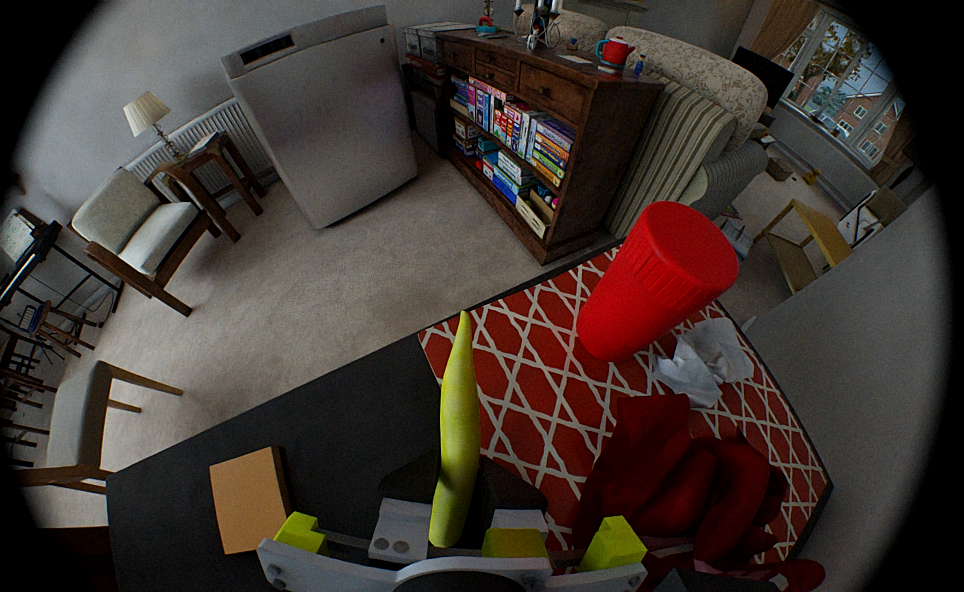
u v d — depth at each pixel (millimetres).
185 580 107
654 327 140
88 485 420
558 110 683
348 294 1157
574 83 577
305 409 192
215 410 888
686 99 578
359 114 995
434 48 1066
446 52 1021
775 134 2244
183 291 1221
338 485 165
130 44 479
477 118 1146
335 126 964
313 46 662
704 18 1647
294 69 684
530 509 106
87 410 422
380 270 1216
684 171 706
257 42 546
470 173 1442
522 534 85
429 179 1553
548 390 196
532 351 212
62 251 745
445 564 69
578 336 214
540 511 104
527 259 1225
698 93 595
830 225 862
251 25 826
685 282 103
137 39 488
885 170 1037
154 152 969
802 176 2010
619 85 524
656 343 210
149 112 692
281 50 619
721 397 182
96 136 650
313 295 1161
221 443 173
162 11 476
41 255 559
